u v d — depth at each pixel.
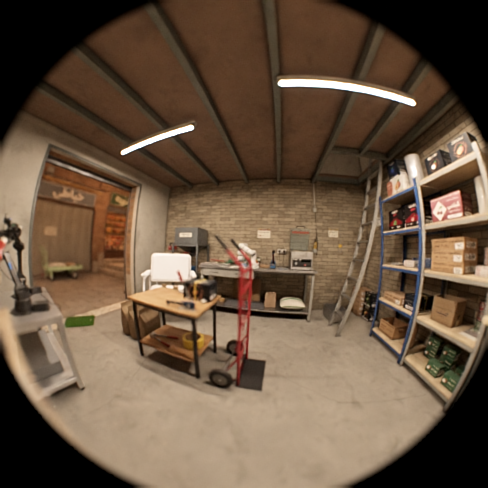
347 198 2.605
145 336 1.367
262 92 1.021
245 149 1.999
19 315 0.349
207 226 3.205
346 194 2.610
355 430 0.447
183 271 2.443
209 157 2.218
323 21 0.313
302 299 2.765
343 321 1.673
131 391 0.725
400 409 0.447
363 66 0.502
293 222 2.836
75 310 1.597
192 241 2.736
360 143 1.461
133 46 0.434
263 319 2.341
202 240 2.920
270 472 0.305
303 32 0.424
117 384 0.738
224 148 1.981
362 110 0.967
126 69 0.602
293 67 0.724
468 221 0.422
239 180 3.079
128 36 0.345
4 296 0.389
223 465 0.346
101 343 1.146
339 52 0.499
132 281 2.507
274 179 2.925
